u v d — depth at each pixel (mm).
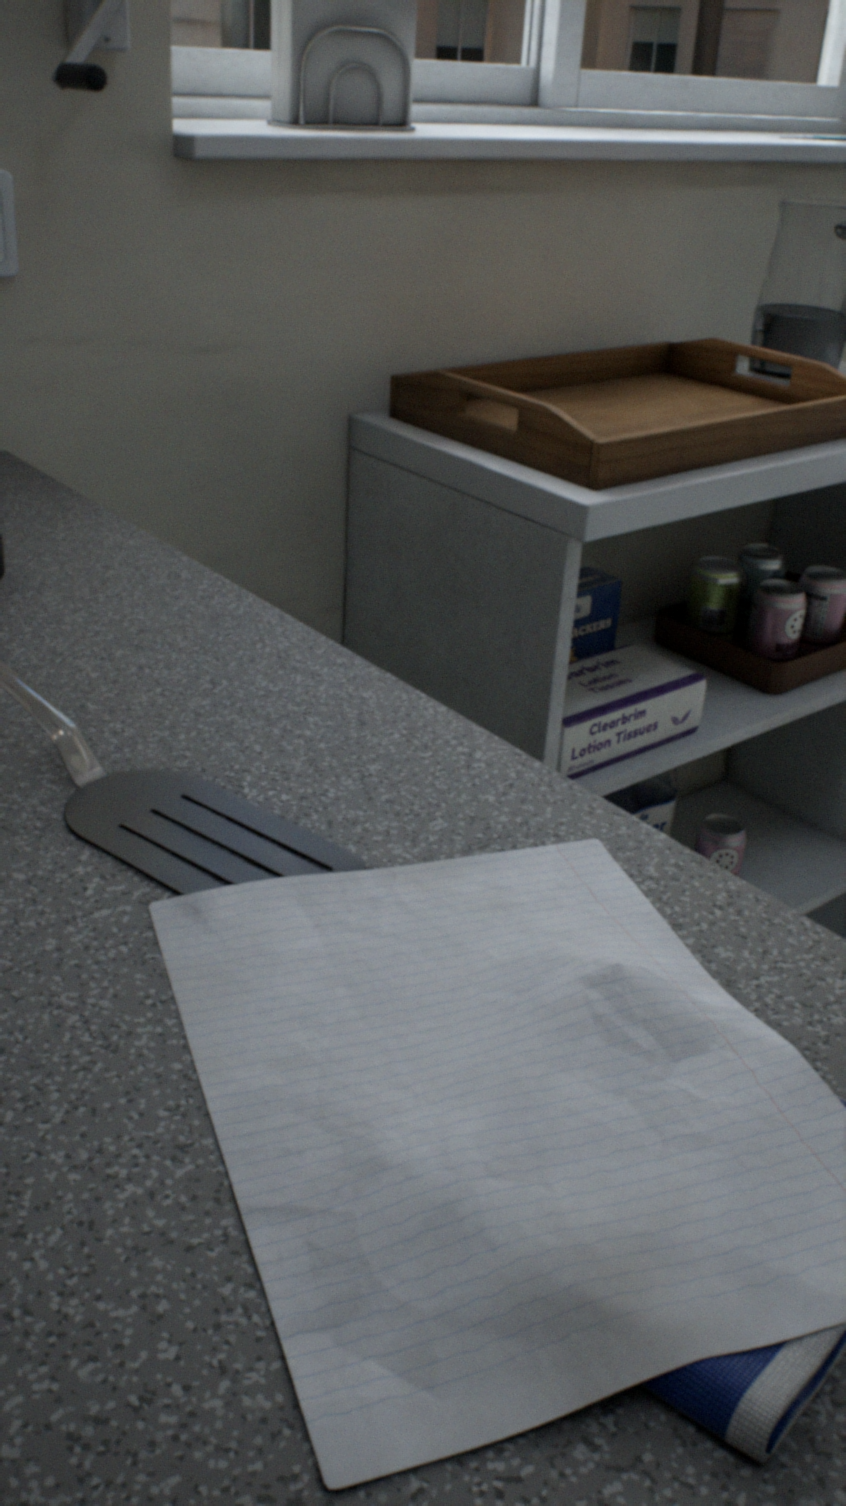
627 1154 451
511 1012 518
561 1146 453
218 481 1334
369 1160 443
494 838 640
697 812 2062
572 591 1225
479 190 1393
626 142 1456
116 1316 390
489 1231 414
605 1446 361
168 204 1184
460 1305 395
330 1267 408
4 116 1066
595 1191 435
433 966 547
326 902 582
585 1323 387
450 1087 479
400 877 603
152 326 1221
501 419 1376
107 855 608
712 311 1700
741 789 2136
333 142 1229
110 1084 476
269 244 1263
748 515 1925
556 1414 365
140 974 533
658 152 1491
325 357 1355
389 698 771
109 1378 372
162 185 1173
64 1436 355
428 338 1429
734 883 617
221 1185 437
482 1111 464
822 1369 381
